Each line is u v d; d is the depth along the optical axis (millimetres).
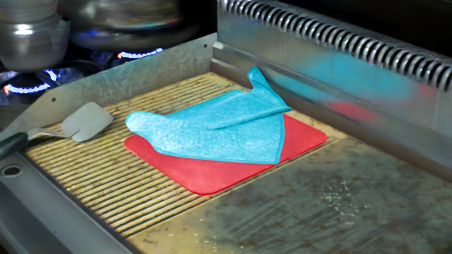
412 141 1048
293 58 1226
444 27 1213
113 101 1263
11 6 1229
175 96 1288
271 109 1211
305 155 1081
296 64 1225
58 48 1292
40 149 1109
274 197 973
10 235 911
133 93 1288
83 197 979
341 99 1143
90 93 1222
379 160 1064
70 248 908
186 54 1341
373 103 1108
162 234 894
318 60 1178
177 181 1007
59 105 1186
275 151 1083
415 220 914
